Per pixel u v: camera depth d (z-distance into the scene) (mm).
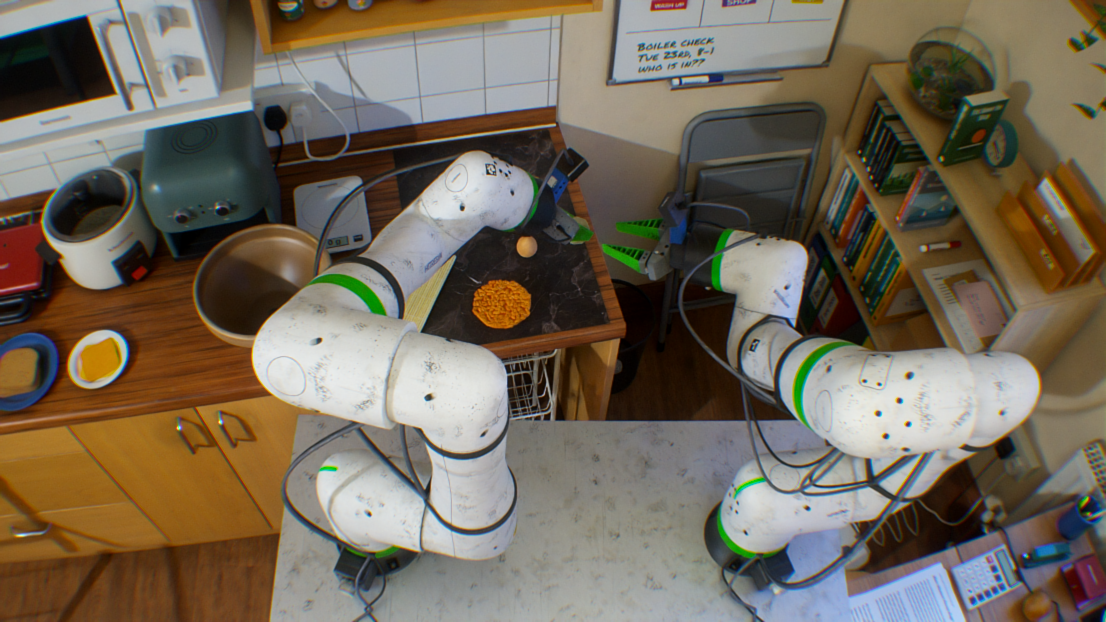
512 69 1930
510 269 1828
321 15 1444
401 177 1977
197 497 2017
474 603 1401
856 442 920
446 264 1817
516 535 1476
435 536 1246
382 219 1904
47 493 1864
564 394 2567
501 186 1287
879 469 1210
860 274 2381
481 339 1724
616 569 1443
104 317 1731
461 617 1386
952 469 2409
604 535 1479
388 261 1150
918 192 2037
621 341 2805
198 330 1720
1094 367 1774
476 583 1423
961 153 1856
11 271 1691
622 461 1564
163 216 1610
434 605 1397
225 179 1590
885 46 2098
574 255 1854
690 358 2788
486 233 1884
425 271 1252
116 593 2252
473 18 1449
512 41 1865
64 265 1700
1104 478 1705
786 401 1097
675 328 2856
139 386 1636
